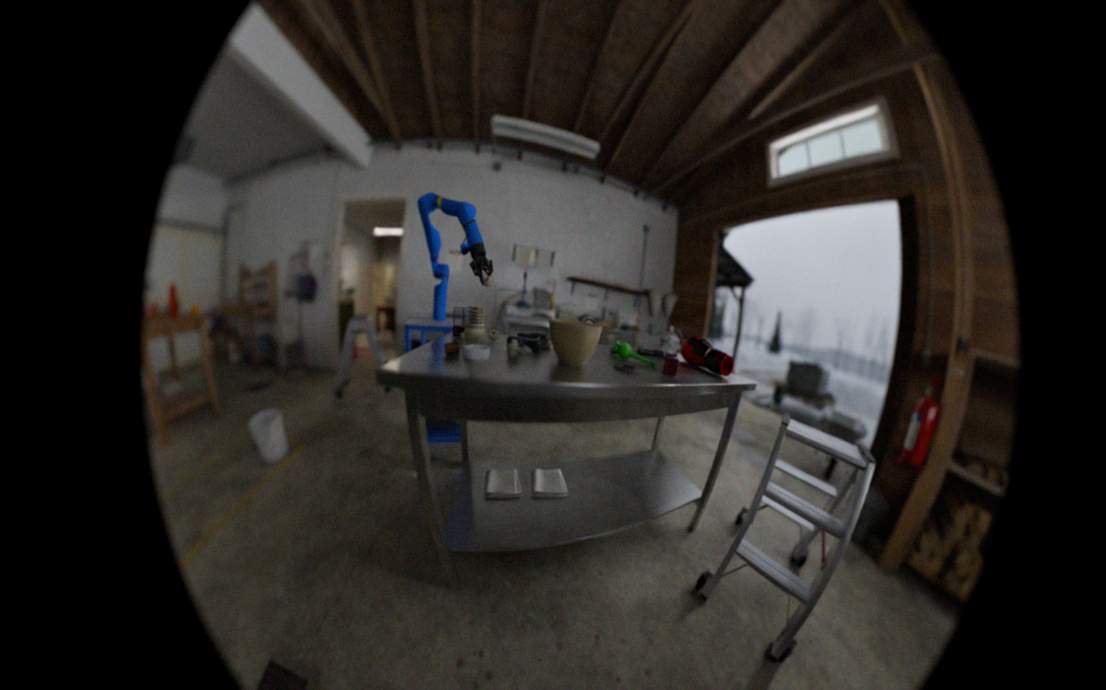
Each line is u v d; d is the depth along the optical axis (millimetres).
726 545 857
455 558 684
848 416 1349
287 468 514
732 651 366
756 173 1685
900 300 522
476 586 603
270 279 1062
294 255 1294
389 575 478
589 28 986
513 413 528
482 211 2272
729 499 1204
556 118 1873
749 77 1029
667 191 2819
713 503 1186
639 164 2440
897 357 564
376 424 1317
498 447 1560
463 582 599
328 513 519
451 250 2239
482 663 351
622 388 551
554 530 759
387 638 279
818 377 2475
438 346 627
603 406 611
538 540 700
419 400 440
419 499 896
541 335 936
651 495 1006
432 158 1888
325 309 1679
